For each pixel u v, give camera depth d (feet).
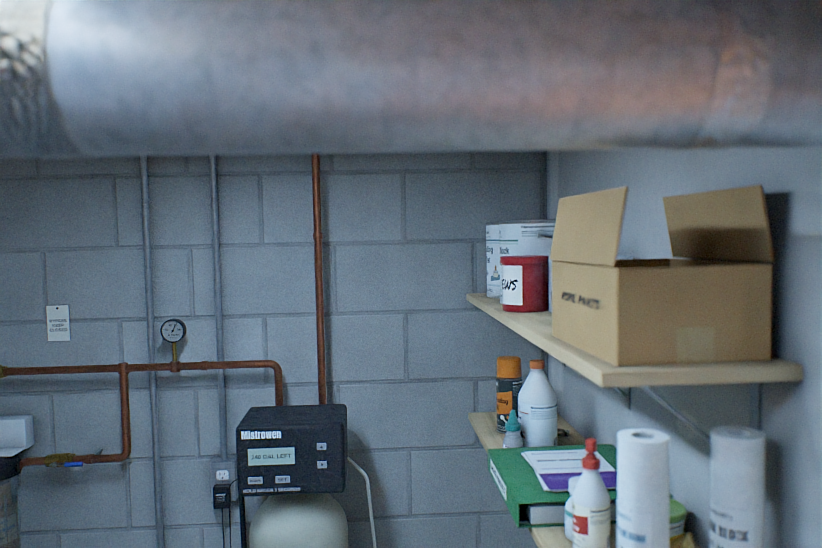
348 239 6.297
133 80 1.769
